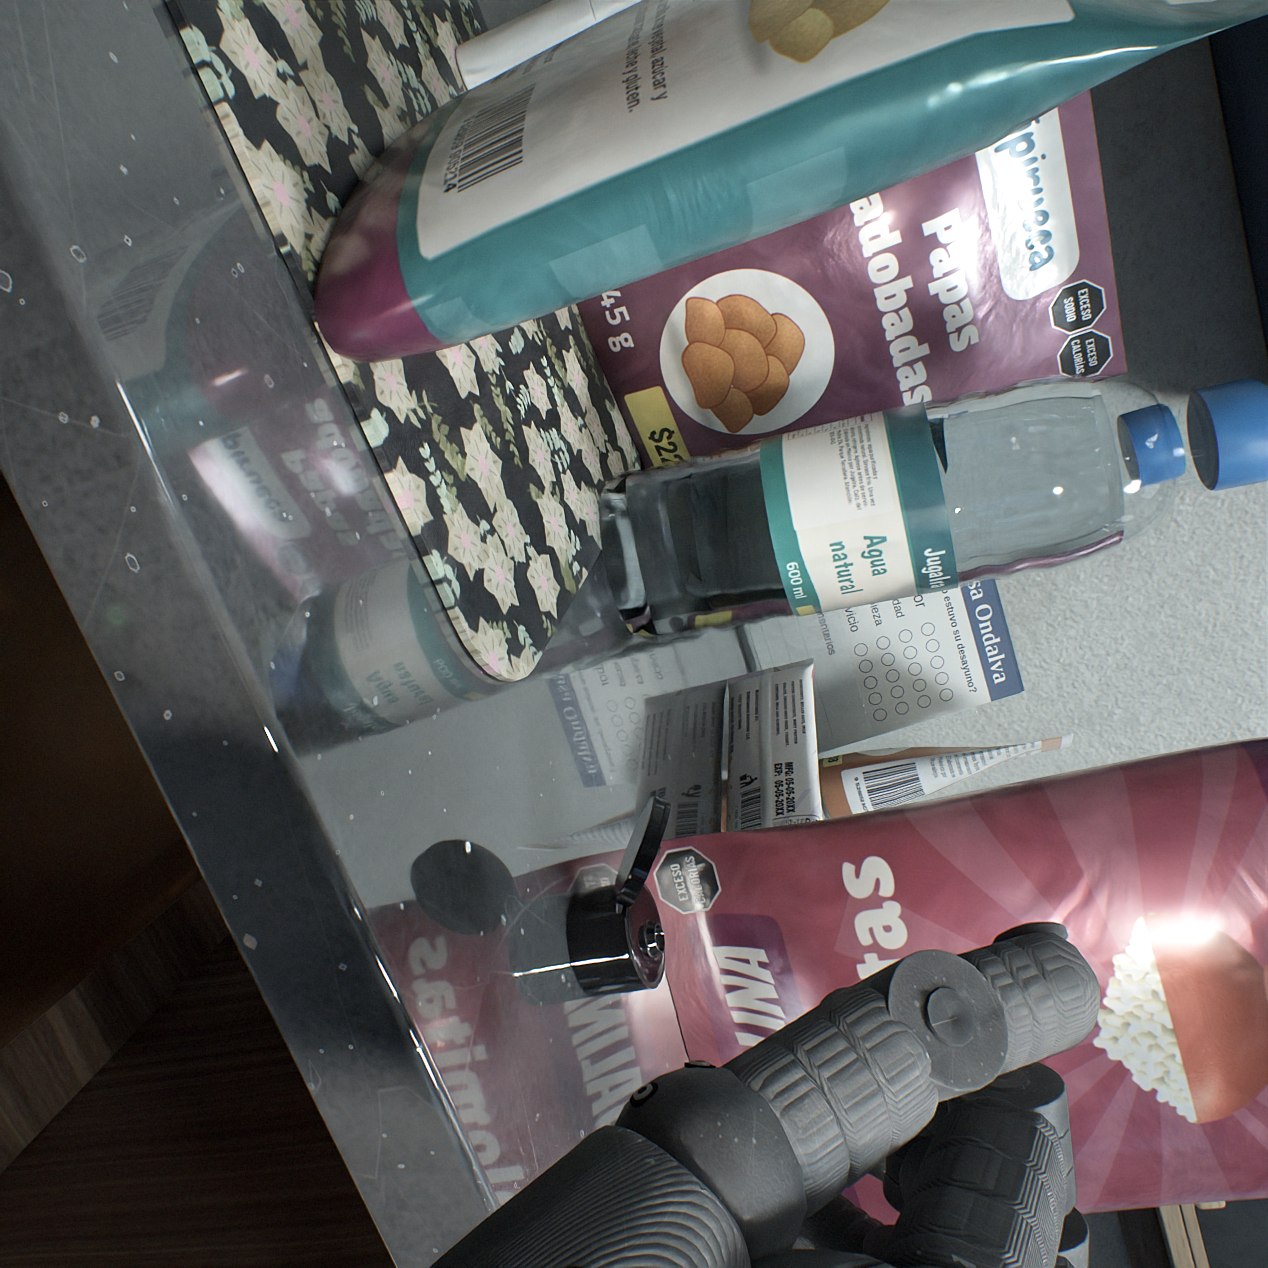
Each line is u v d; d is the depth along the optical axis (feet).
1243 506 1.901
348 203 0.793
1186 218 1.777
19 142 0.527
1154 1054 0.899
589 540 1.185
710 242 0.669
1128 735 2.083
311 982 0.649
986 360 1.348
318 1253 1.277
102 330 0.548
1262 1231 2.333
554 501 1.109
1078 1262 0.466
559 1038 0.826
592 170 0.651
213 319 0.641
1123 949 0.896
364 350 0.735
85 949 1.716
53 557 0.589
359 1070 0.664
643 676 1.275
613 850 1.036
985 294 1.304
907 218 1.245
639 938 0.882
